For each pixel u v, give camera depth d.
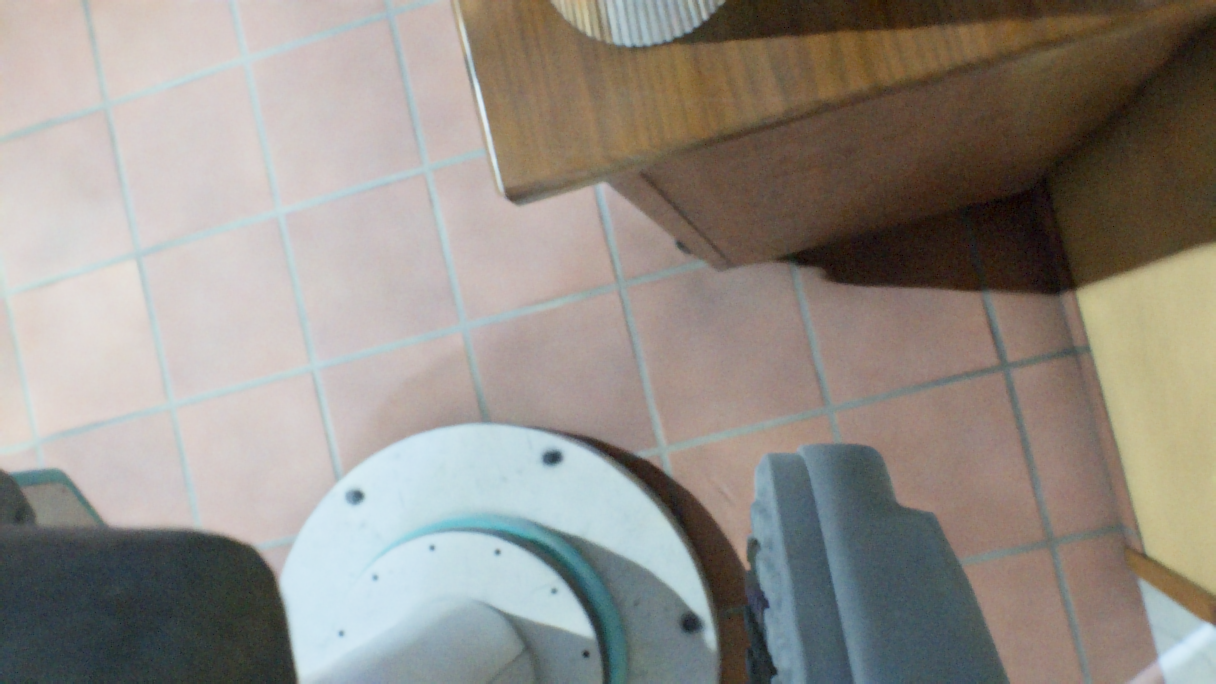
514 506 1.376
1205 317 0.843
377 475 1.407
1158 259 0.921
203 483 1.498
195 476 1.500
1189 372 0.915
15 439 1.548
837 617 0.081
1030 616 1.315
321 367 1.473
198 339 1.504
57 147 1.546
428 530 1.338
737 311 1.381
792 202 0.920
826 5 0.557
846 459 0.101
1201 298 0.841
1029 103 0.748
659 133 0.570
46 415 1.541
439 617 1.196
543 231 1.425
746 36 0.564
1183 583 1.075
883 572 0.084
